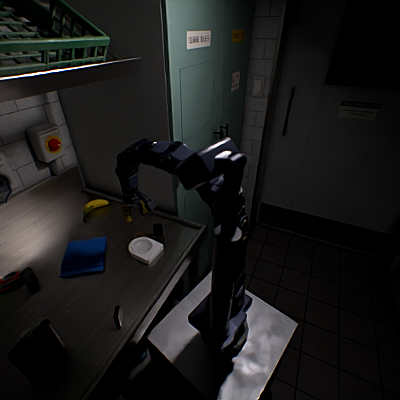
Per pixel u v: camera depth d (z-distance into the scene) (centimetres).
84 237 100.3
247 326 83.9
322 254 206.0
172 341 84.4
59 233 102.3
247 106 163.3
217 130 129.9
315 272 190.9
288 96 168.9
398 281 168.8
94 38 56.2
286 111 174.4
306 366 138.2
